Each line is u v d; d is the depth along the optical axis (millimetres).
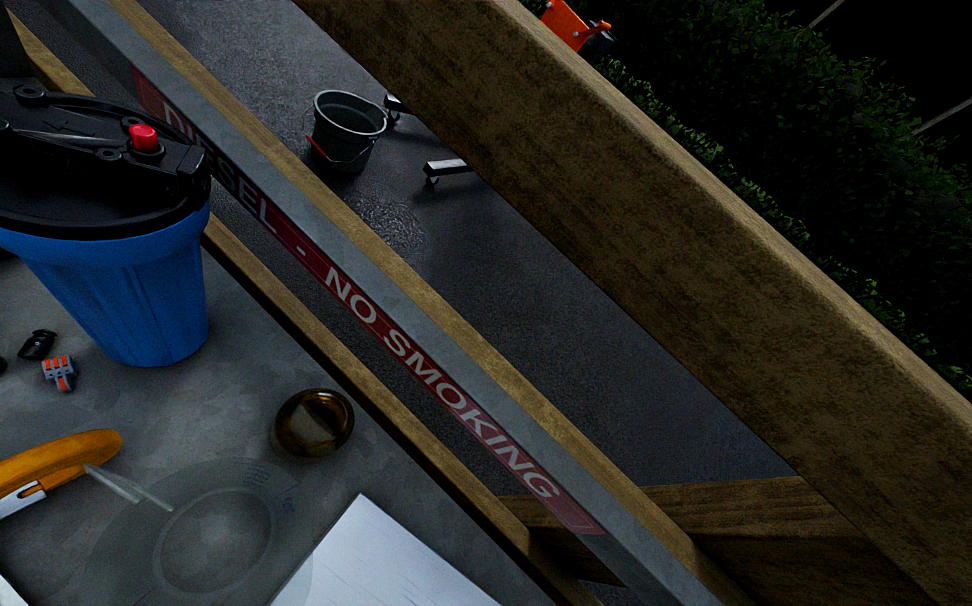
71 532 312
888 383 189
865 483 222
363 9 243
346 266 264
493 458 1316
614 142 201
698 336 232
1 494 257
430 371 266
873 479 218
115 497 335
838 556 305
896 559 237
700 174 200
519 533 602
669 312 235
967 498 196
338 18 257
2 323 362
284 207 267
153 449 363
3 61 479
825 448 224
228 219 1345
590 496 254
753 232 189
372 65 262
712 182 202
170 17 1762
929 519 212
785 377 216
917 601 286
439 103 248
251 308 477
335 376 638
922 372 191
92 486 332
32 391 347
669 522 391
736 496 394
